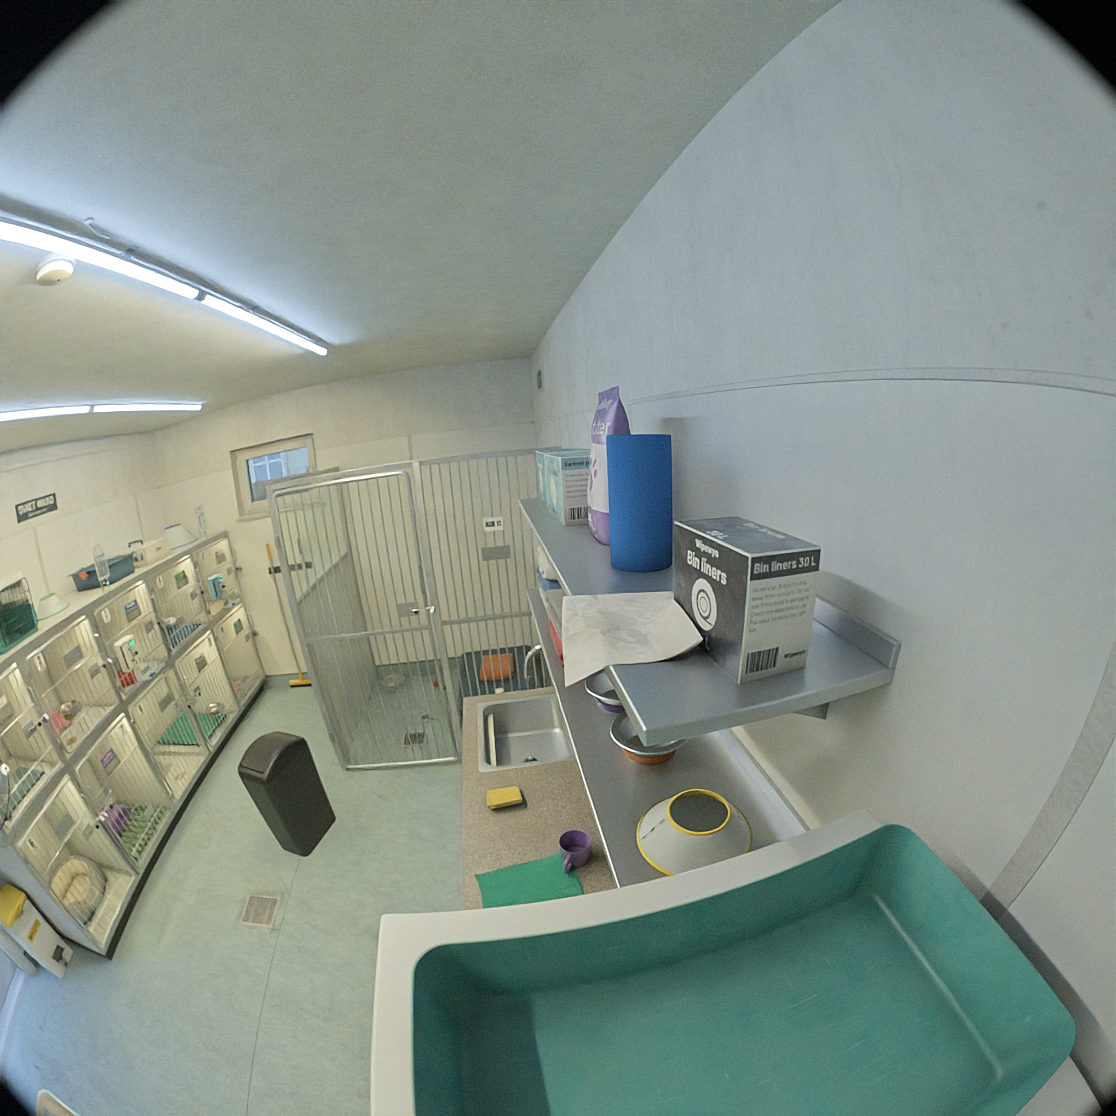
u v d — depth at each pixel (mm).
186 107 210
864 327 383
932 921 233
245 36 137
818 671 438
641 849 626
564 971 271
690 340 801
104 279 526
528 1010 259
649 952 280
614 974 281
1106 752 159
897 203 265
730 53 296
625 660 495
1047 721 226
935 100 140
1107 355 126
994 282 206
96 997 725
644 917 269
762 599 406
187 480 3057
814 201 375
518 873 1066
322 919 1658
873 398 401
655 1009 253
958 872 299
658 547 768
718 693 423
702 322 739
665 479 738
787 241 454
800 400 529
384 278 1228
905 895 271
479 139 555
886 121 212
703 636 496
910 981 211
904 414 363
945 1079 110
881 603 442
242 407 2987
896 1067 144
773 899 290
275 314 1291
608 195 822
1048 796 211
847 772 506
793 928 300
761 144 410
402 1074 197
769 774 708
